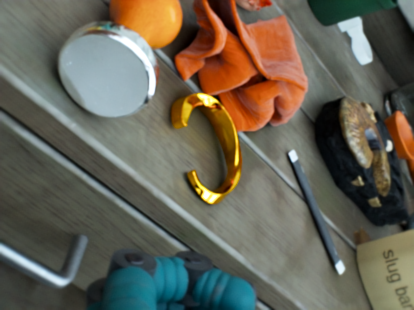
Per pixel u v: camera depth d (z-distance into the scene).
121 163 0.355
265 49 0.534
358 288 0.581
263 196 0.485
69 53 0.320
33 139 0.341
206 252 0.423
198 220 0.400
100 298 0.197
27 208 0.391
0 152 0.349
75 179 0.365
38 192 0.377
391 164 0.664
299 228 0.519
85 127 0.339
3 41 0.310
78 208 0.388
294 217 0.518
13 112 0.325
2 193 0.380
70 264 0.395
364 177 0.604
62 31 0.350
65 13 0.358
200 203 0.408
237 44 0.445
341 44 0.803
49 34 0.340
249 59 0.449
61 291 0.672
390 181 0.644
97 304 0.195
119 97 0.330
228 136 0.445
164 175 0.385
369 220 0.668
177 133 0.413
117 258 0.186
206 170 0.428
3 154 0.351
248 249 0.439
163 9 0.369
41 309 0.643
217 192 0.418
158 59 0.424
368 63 0.884
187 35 0.470
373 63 0.908
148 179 0.371
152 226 0.401
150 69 0.319
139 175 0.365
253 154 0.495
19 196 0.381
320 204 0.573
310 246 0.525
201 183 0.403
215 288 0.193
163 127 0.402
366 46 0.866
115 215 0.392
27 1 0.335
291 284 0.475
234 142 0.442
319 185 0.586
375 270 0.586
